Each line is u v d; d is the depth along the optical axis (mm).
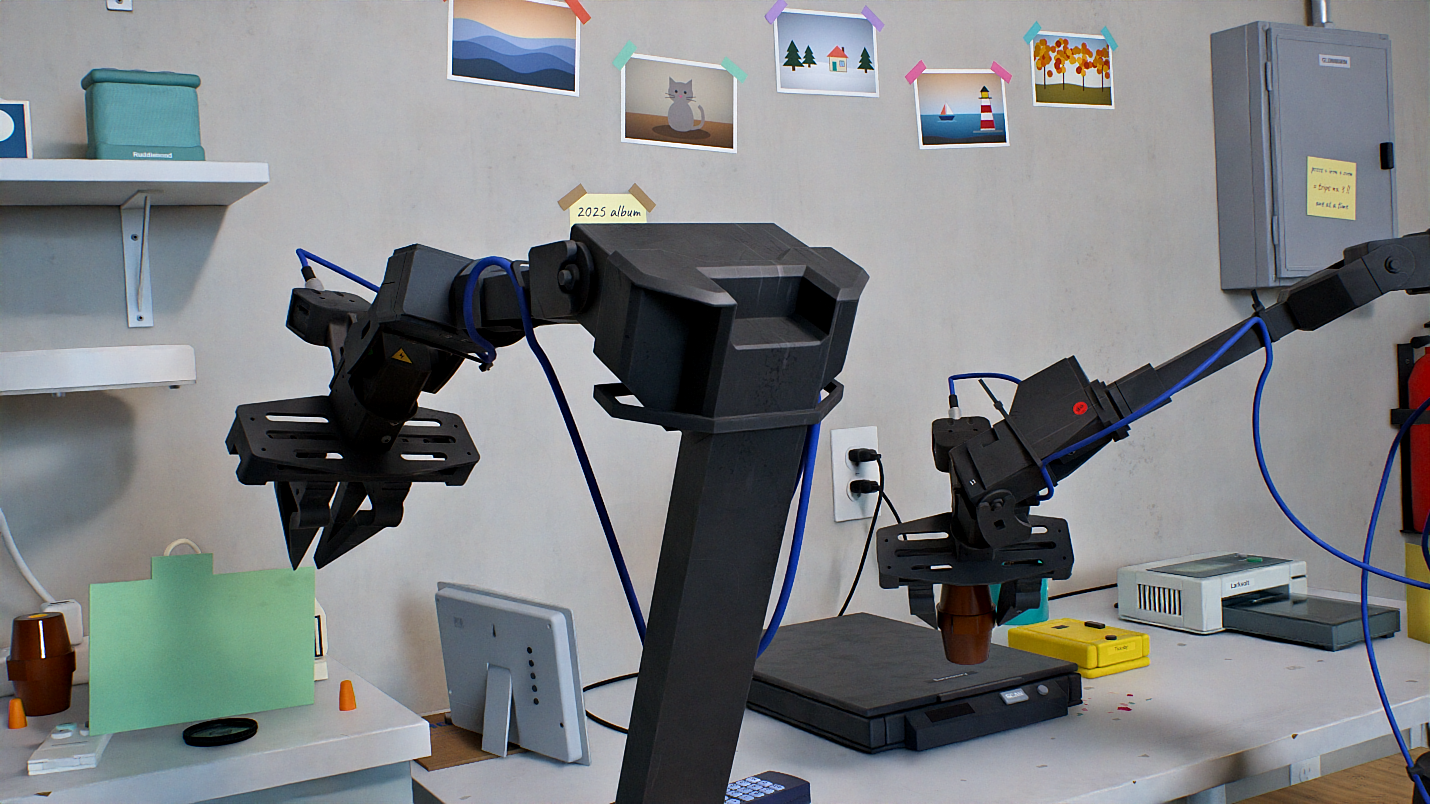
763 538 520
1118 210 1964
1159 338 2007
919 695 1263
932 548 1091
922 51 1789
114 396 1314
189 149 1221
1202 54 2048
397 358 803
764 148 1671
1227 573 1651
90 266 1302
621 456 1580
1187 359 946
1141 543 1992
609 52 1568
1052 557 1076
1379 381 2261
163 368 1140
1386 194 2109
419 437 874
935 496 1805
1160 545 2011
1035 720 1294
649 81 1592
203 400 1354
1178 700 1355
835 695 1279
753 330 489
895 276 1770
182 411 1344
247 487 1375
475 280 630
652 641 535
